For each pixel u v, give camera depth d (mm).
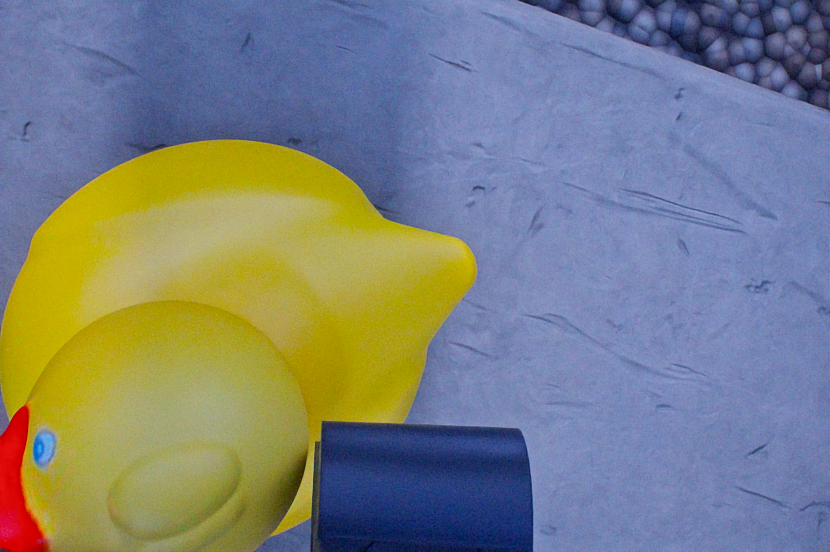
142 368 156
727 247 269
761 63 780
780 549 285
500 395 258
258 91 234
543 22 250
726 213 268
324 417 194
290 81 236
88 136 226
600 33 256
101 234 192
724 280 270
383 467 107
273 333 185
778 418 279
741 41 774
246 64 233
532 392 260
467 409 256
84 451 153
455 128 247
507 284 255
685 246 266
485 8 246
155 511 149
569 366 262
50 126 224
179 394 154
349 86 239
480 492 105
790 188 272
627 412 268
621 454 269
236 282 186
